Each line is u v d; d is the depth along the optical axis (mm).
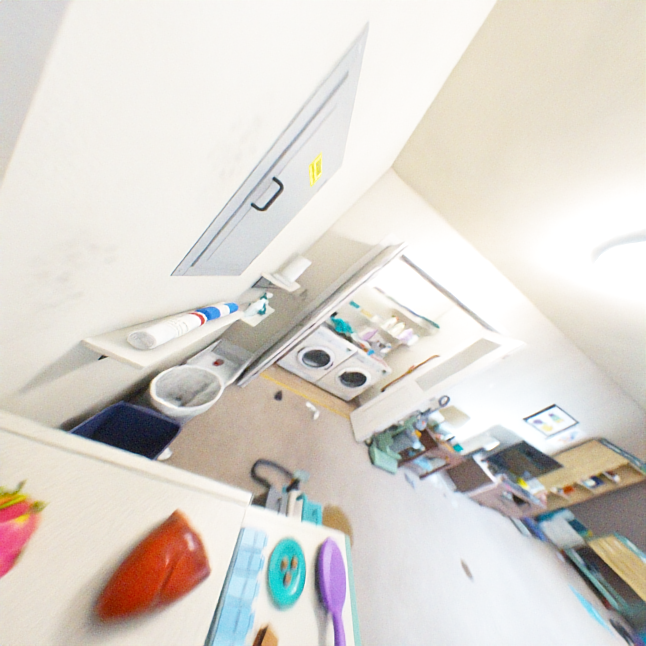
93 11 120
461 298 1639
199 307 715
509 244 1233
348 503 1310
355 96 380
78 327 332
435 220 1411
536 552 2143
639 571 2037
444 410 2038
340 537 460
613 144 598
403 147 1075
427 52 455
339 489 1361
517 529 2322
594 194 738
